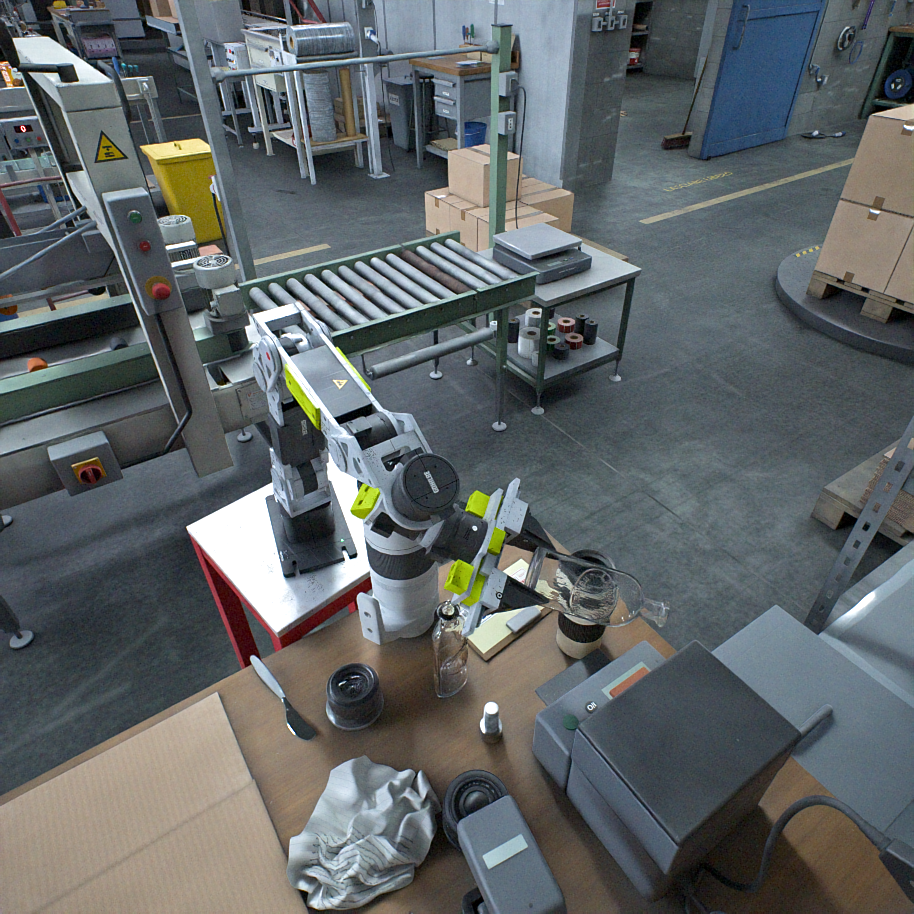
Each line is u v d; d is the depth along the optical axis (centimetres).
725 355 342.0
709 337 357.5
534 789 83.8
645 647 88.7
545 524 244.5
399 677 96.5
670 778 67.2
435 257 271.3
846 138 690.5
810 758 113.8
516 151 593.0
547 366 300.6
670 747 69.7
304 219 514.5
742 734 70.9
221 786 83.8
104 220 150.5
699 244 464.9
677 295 399.7
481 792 79.6
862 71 717.8
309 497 110.6
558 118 535.5
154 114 480.4
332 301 240.8
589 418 298.4
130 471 271.4
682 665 77.5
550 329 319.9
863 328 347.7
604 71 523.6
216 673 196.2
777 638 132.9
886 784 110.5
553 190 436.7
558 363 302.6
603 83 529.1
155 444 191.6
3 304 176.1
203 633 207.6
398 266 267.2
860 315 359.4
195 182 449.5
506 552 115.9
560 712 81.4
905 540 220.4
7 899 74.3
